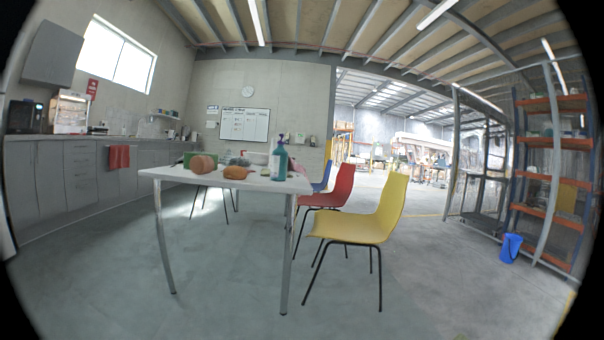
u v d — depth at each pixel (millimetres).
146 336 428
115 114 1934
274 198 3345
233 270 1179
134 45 1968
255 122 4320
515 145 1142
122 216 1519
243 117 4296
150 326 498
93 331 243
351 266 1355
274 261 1377
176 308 690
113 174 1620
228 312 777
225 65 4164
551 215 518
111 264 777
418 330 612
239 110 4276
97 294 474
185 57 3628
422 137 10873
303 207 2953
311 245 1706
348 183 1590
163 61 2854
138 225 1457
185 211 2132
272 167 812
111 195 1580
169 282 778
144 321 508
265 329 703
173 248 1271
